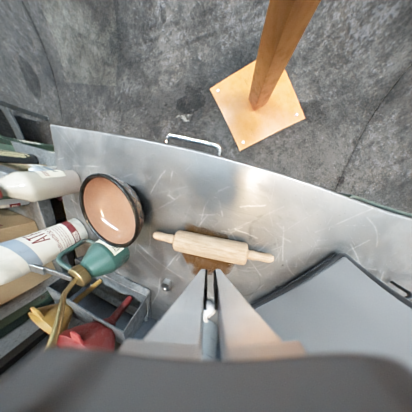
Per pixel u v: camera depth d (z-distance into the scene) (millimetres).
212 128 965
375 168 808
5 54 1064
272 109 830
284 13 275
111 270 277
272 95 798
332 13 614
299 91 762
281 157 939
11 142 728
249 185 208
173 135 295
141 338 360
